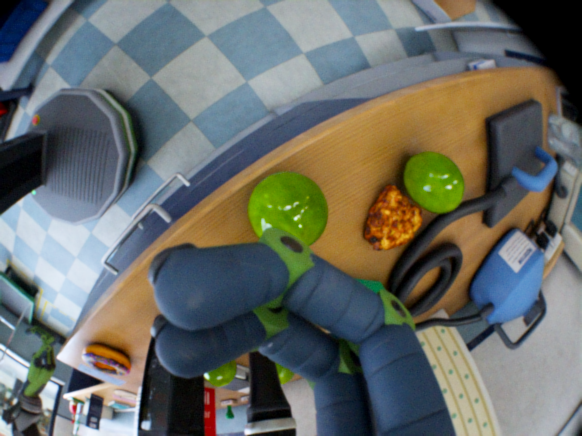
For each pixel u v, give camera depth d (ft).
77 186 1.966
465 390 0.751
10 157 0.895
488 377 0.824
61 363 5.258
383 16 0.995
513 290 0.595
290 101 2.324
